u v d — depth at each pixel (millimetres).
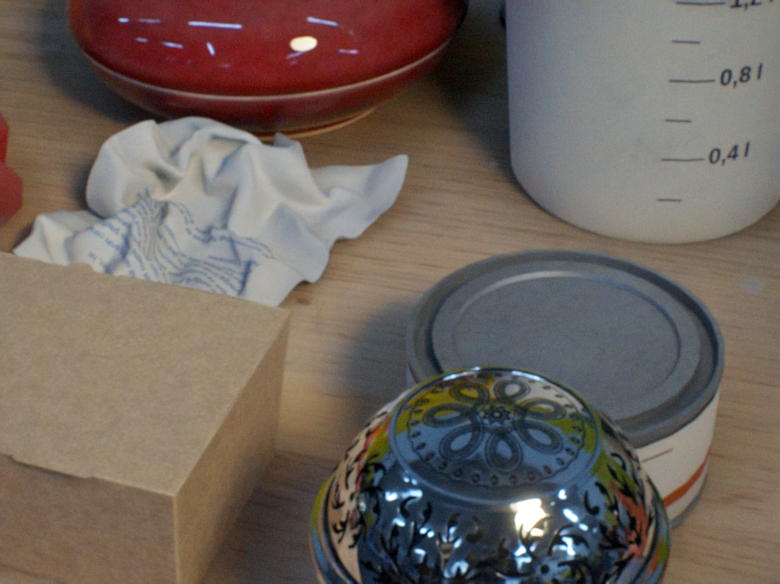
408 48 671
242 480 507
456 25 697
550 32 604
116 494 450
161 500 444
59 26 803
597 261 546
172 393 477
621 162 617
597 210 636
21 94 745
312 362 580
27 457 453
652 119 602
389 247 639
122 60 666
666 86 592
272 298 604
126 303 513
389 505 393
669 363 499
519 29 624
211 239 633
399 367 577
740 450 538
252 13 649
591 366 498
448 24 690
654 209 627
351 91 666
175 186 661
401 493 392
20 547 485
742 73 591
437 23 683
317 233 645
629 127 606
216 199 662
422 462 394
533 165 651
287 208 645
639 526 400
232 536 507
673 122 601
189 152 654
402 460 396
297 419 554
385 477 397
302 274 618
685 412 478
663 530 418
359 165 689
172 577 467
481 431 397
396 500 392
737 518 511
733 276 621
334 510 411
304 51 650
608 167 621
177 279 618
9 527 479
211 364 488
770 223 652
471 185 676
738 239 642
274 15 649
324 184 673
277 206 655
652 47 583
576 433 401
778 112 616
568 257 548
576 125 618
